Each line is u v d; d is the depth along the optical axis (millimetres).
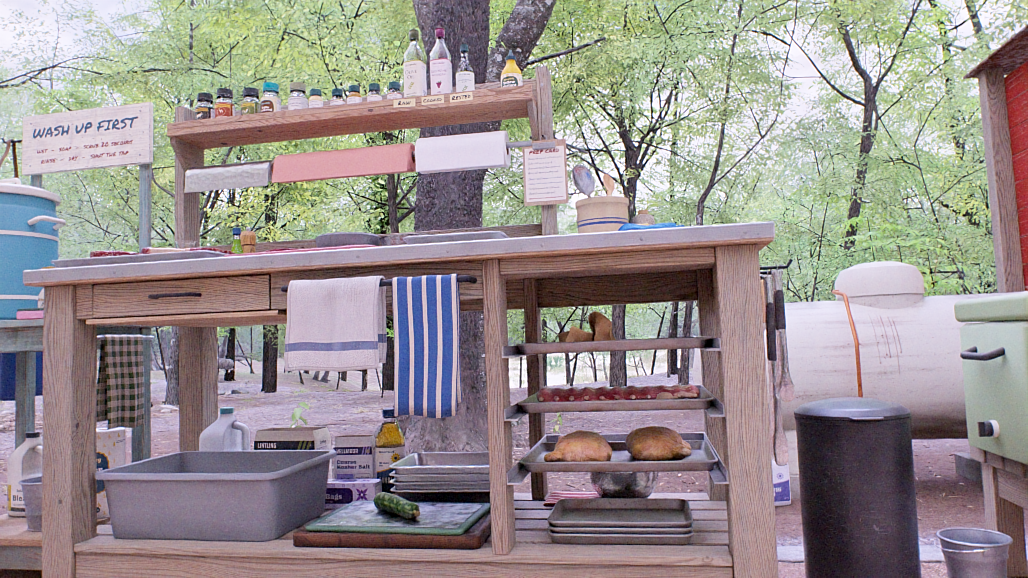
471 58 4758
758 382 1509
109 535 1892
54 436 1814
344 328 1612
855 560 1723
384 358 1633
